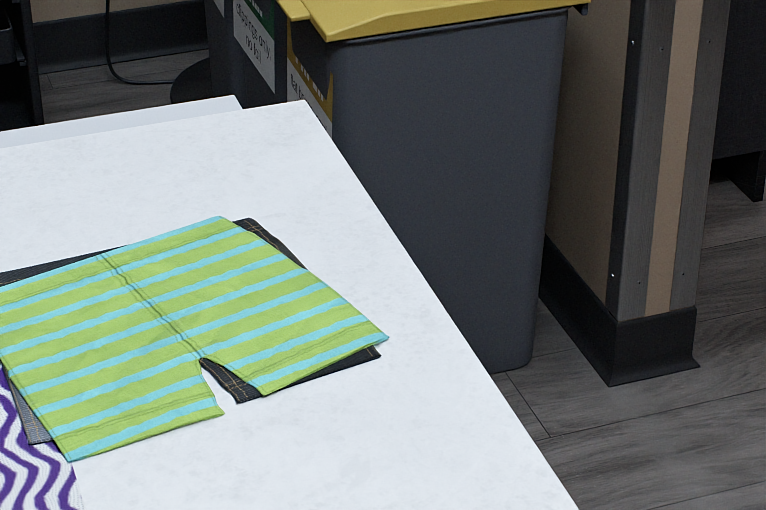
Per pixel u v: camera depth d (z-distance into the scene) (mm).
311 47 2270
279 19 2429
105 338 1119
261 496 999
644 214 2407
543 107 2328
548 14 2250
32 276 1182
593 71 2421
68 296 1159
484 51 2249
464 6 2193
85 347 1111
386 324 1141
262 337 1120
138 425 1046
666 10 2243
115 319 1137
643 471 2380
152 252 1204
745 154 2962
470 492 1002
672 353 2558
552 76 2307
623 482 2361
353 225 1242
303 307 1148
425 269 2411
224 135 1351
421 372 1097
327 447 1035
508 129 2328
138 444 1038
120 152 1329
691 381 2549
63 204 1266
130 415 1053
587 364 2584
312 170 1307
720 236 2878
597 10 2373
